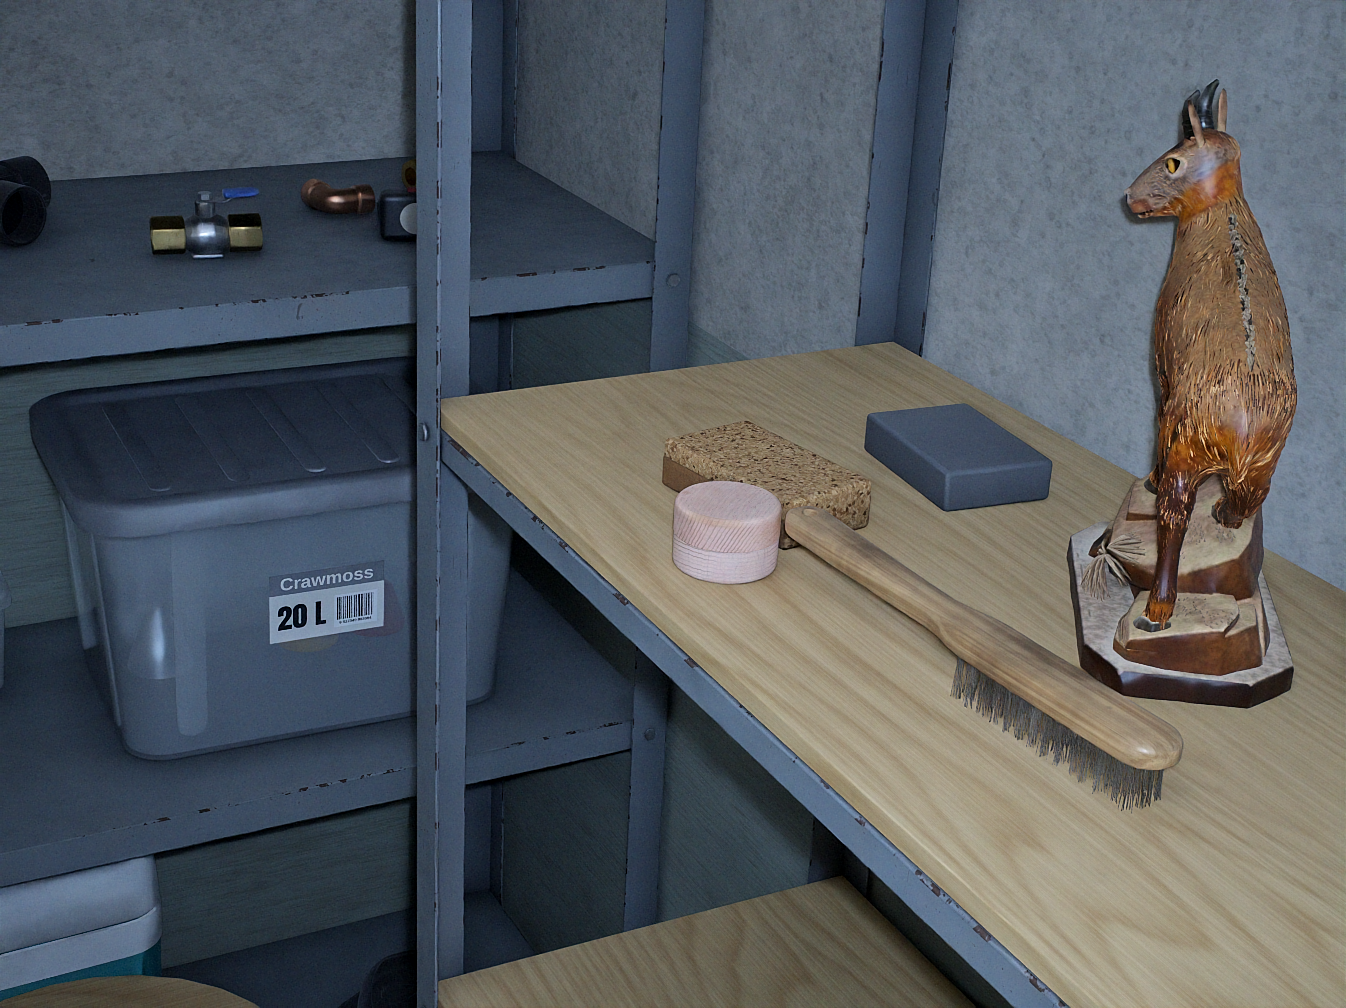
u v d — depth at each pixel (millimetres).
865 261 1396
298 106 1899
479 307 1612
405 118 1952
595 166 1845
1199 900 802
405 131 1957
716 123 1634
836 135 1477
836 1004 1449
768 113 1559
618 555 1074
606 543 1087
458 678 1368
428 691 1338
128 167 1847
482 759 1778
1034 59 1263
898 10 1333
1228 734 927
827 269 1514
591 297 1656
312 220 1733
